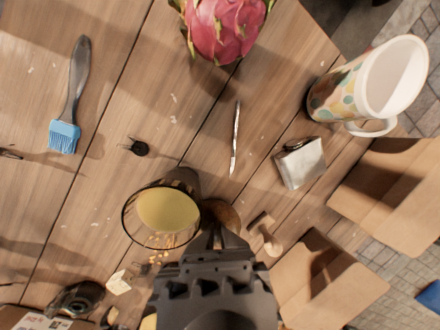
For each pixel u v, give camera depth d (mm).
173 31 167
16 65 157
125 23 159
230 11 103
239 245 100
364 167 243
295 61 195
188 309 69
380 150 233
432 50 1003
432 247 1746
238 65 188
